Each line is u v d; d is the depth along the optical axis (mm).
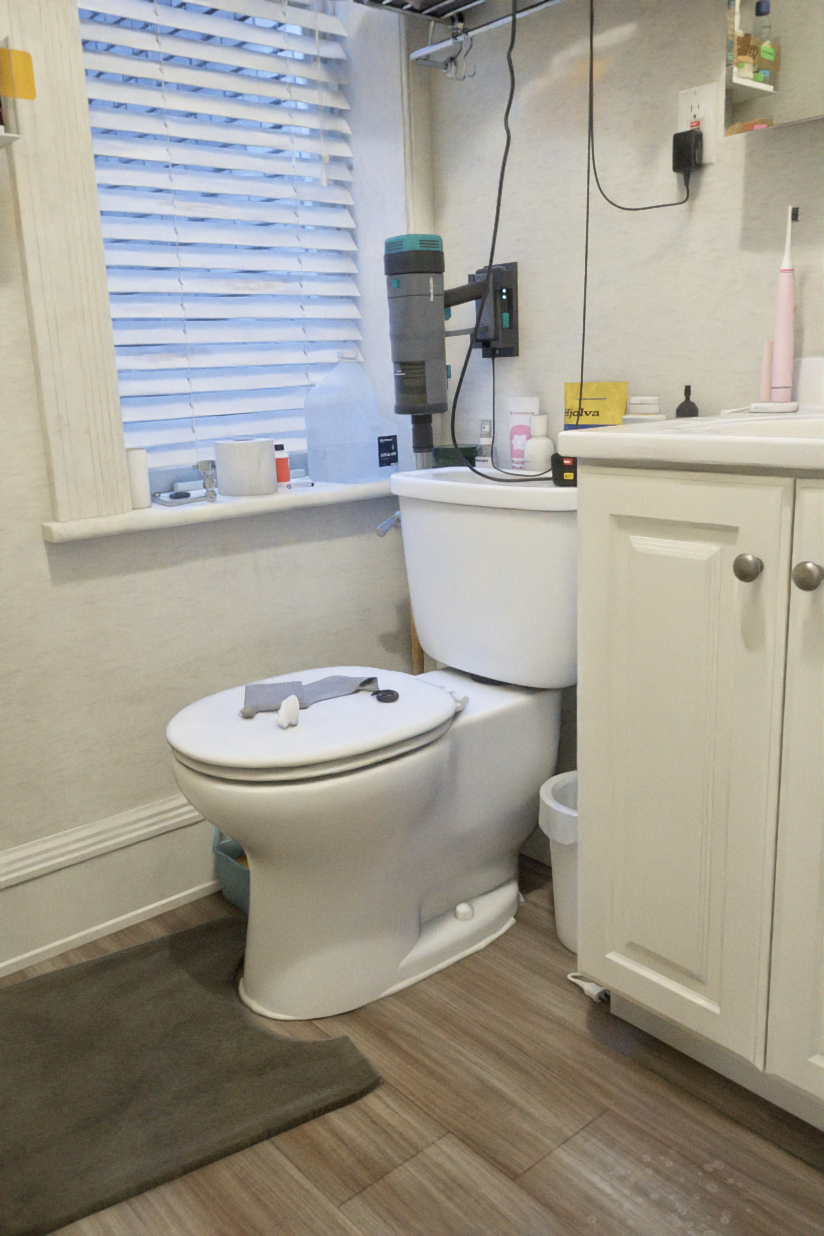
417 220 2008
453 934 1687
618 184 1694
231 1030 1513
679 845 1252
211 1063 1445
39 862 1709
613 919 1372
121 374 1856
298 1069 1429
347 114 2074
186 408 1932
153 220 1846
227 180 1918
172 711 1844
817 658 1064
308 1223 1179
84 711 1734
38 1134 1322
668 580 1190
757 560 1074
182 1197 1223
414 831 1571
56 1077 1433
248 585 1905
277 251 2021
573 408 1808
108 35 1726
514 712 1685
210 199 1909
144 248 1840
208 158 1878
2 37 1459
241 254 1964
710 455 1105
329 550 2013
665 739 1238
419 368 1804
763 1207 1176
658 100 1609
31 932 1719
